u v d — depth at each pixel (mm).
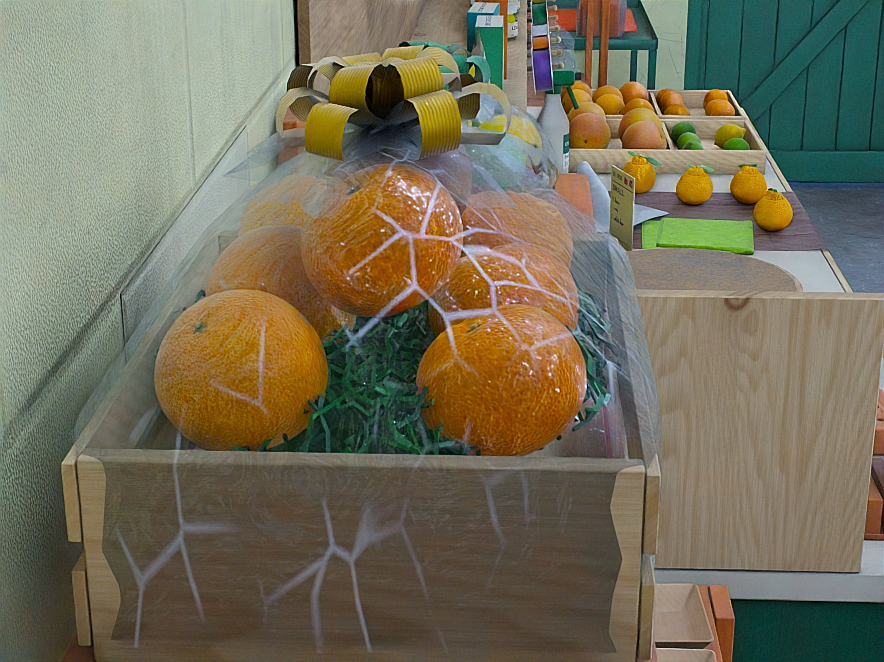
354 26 1867
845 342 1563
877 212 6093
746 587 1665
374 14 2116
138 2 882
